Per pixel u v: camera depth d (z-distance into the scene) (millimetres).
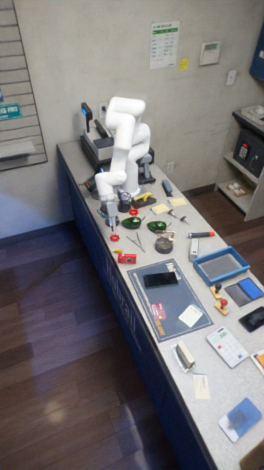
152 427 1907
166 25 2212
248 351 1283
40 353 2228
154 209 1911
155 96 2529
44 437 1877
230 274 1496
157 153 2912
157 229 1732
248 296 1459
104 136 2150
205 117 2848
